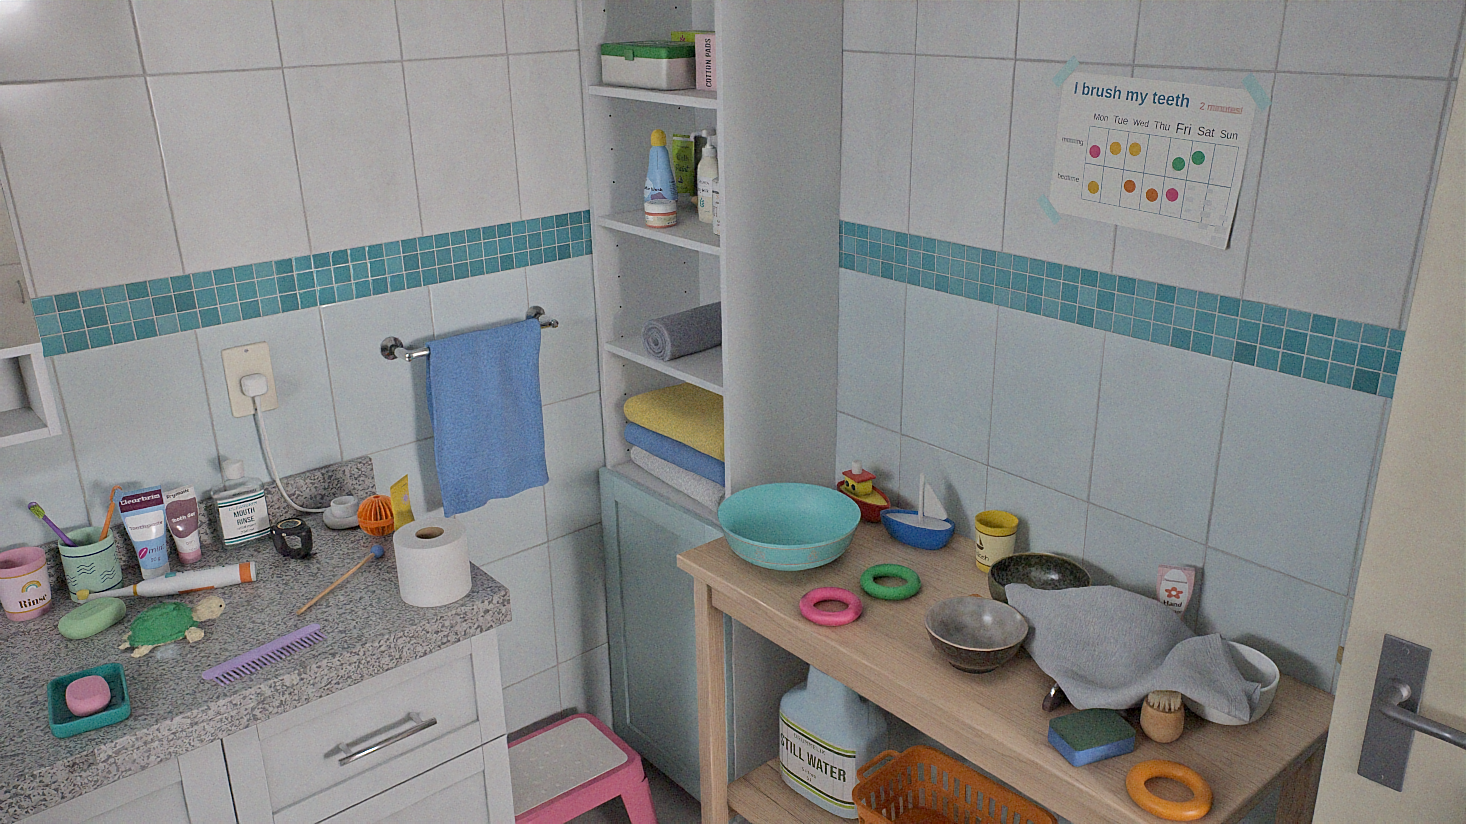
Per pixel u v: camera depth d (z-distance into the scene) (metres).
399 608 1.753
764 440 2.194
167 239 1.821
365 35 1.938
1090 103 1.718
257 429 1.990
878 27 1.993
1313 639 1.659
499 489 2.246
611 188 2.306
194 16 1.766
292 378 2.007
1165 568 1.746
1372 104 1.433
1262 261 1.582
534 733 2.497
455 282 2.161
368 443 2.130
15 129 1.658
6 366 1.719
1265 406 1.628
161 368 1.865
